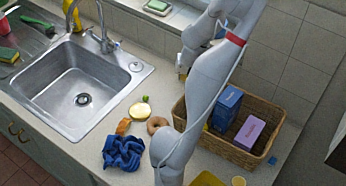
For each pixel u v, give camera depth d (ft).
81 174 4.683
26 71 4.794
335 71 3.377
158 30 4.616
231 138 4.046
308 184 4.883
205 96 2.584
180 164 2.770
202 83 2.556
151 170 3.773
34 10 5.669
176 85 4.607
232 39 2.505
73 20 5.106
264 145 3.980
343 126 2.676
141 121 4.208
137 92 4.514
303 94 3.801
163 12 4.470
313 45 3.308
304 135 4.268
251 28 2.449
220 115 3.859
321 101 3.742
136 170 3.769
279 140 4.057
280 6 3.251
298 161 4.680
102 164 3.808
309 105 3.852
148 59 4.926
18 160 7.076
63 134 4.043
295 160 4.706
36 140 5.138
